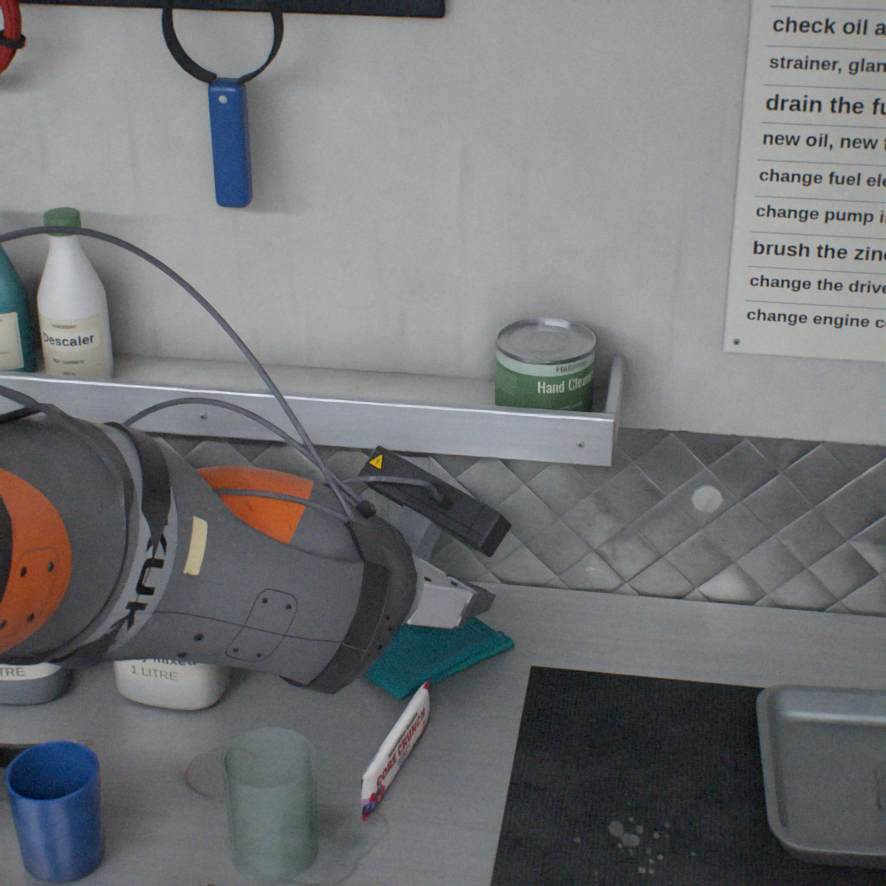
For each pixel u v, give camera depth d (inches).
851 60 52.73
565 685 58.95
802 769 54.52
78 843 49.72
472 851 51.48
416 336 60.08
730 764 55.00
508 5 53.86
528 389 55.76
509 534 64.14
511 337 57.07
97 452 33.58
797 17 52.38
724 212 55.92
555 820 52.57
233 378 60.47
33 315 62.38
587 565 64.20
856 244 55.55
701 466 61.33
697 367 58.78
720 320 57.79
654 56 53.84
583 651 60.99
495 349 59.79
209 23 55.85
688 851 51.27
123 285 61.12
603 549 63.74
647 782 54.20
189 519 35.38
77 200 59.80
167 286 60.83
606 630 62.20
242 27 55.72
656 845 51.52
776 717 56.75
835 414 58.74
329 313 60.23
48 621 31.62
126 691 58.14
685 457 61.27
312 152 57.41
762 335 57.66
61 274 57.73
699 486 61.74
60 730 56.98
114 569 33.21
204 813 53.12
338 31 55.23
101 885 50.23
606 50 54.01
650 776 54.47
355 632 38.98
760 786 54.00
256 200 58.61
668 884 49.99
